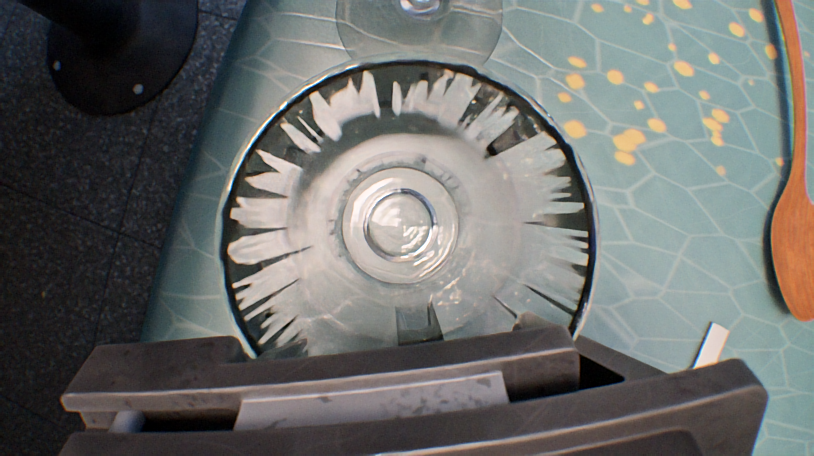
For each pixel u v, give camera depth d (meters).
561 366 0.084
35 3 0.480
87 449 0.073
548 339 0.086
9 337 0.690
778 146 0.242
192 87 0.693
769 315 0.242
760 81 0.242
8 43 0.687
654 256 0.241
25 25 0.688
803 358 0.243
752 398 0.068
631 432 0.068
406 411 0.079
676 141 0.241
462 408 0.078
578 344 0.126
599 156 0.240
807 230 0.237
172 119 0.693
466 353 0.086
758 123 0.242
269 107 0.238
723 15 0.241
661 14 0.240
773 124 0.242
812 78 0.242
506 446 0.068
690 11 0.241
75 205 0.692
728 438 0.070
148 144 0.693
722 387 0.068
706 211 0.241
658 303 0.241
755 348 0.242
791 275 0.236
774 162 0.242
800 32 0.242
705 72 0.241
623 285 0.241
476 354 0.086
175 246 0.242
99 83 0.672
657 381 0.073
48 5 0.496
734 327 0.242
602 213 0.240
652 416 0.068
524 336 0.088
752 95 0.241
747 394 0.067
